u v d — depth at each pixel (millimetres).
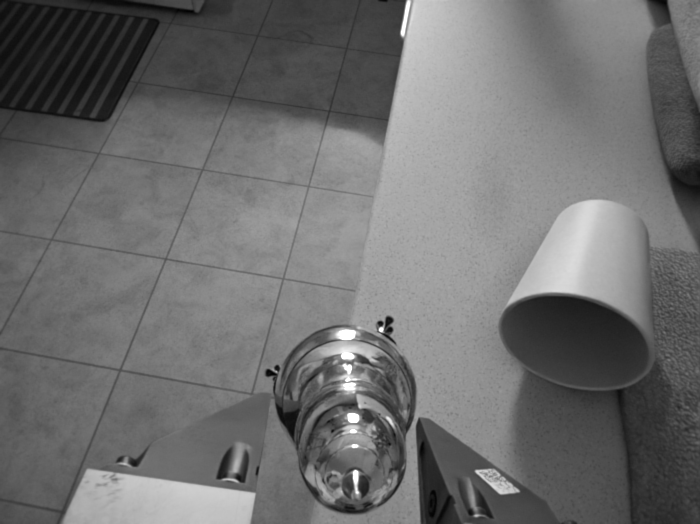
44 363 1320
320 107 1799
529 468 357
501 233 451
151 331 1374
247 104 1793
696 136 470
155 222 1542
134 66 1858
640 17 610
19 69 1831
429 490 190
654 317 412
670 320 412
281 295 1440
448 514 170
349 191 1625
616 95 543
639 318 322
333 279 1470
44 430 1240
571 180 484
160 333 1372
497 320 411
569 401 381
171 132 1717
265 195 1605
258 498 1185
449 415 373
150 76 1843
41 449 1219
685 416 374
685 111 492
